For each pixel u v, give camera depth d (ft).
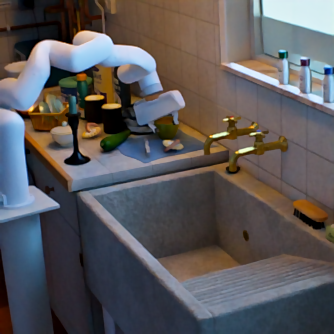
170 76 10.911
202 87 10.046
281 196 8.567
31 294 8.864
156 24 11.018
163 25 10.802
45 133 10.657
